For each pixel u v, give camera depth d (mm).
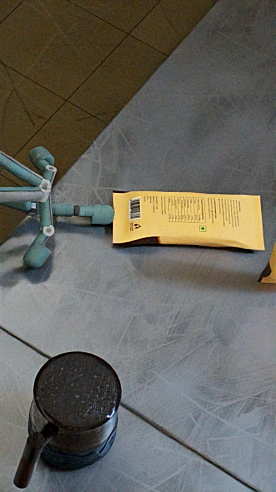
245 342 1367
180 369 1340
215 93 1564
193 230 1413
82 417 1186
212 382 1335
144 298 1385
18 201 1350
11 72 2719
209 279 1408
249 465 1286
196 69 1583
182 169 1492
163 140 1513
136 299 1383
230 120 1542
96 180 1469
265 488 1273
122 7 2864
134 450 1281
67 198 1450
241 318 1384
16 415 1289
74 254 1407
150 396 1318
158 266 1411
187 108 1546
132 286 1392
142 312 1375
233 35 1623
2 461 1259
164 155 1500
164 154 1501
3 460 1260
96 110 2685
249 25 1637
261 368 1351
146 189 1469
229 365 1349
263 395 1333
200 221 1421
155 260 1415
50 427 1198
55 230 1423
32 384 1311
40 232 1376
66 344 1342
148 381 1328
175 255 1421
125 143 1504
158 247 1425
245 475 1279
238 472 1280
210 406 1319
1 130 2627
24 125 2641
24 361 1325
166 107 1543
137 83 2740
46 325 1352
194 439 1296
